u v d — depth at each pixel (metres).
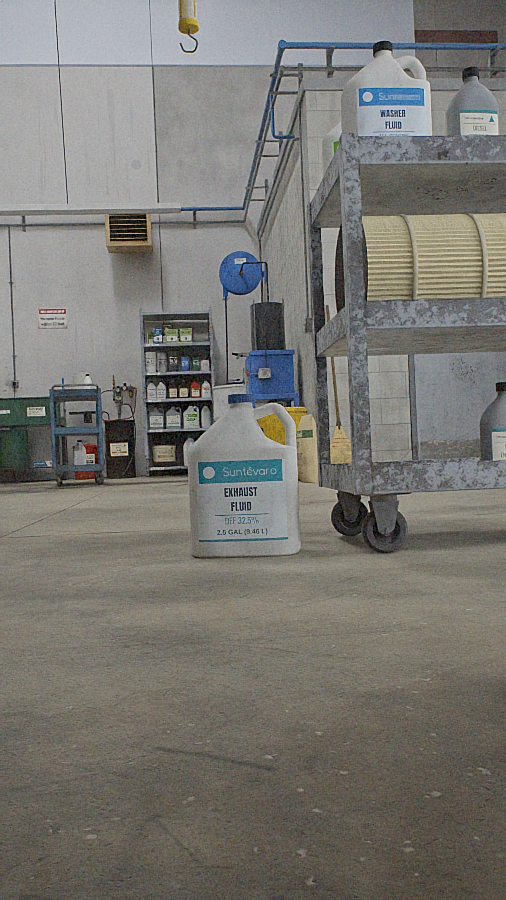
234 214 9.690
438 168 1.645
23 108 9.479
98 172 9.550
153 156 9.609
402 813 0.473
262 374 6.456
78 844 0.451
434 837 0.442
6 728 0.654
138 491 5.230
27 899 0.396
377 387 5.937
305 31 9.723
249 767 0.552
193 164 9.651
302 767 0.548
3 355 9.436
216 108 9.680
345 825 0.461
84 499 4.453
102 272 9.545
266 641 0.919
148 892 0.398
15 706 0.712
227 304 9.674
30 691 0.757
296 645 0.894
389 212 1.939
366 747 0.580
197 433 9.630
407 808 0.479
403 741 0.589
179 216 9.631
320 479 2.018
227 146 9.688
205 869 0.418
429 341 1.828
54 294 9.494
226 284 8.991
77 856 0.437
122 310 9.562
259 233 9.582
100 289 9.542
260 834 0.454
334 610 1.080
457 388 5.983
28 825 0.477
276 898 0.388
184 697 0.718
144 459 9.572
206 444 1.688
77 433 6.989
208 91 9.673
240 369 9.681
